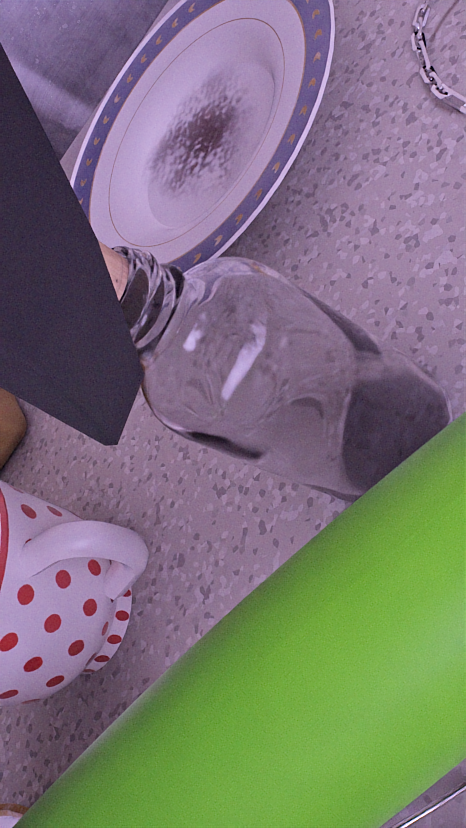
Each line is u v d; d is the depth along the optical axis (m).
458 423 0.097
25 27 0.709
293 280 0.268
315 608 0.096
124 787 0.107
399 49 0.272
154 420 0.291
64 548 0.214
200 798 0.100
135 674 0.253
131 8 0.733
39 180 0.083
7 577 0.220
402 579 0.091
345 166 0.270
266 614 0.102
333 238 0.262
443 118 0.248
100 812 0.108
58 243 0.083
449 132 0.244
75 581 0.239
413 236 0.239
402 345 0.228
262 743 0.097
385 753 0.093
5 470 0.347
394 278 0.239
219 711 0.100
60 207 0.085
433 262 0.231
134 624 0.261
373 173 0.260
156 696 0.111
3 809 0.184
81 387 0.084
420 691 0.090
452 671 0.089
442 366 0.217
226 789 0.099
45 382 0.079
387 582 0.092
